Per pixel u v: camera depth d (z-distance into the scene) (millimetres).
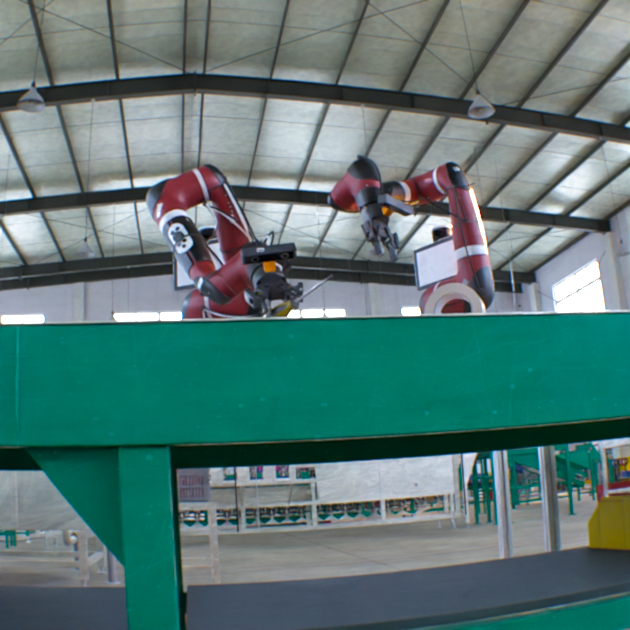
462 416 1243
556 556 1932
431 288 2531
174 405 1176
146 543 1133
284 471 8440
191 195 2134
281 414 1199
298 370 1220
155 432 1161
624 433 2264
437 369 1256
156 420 1166
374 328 1256
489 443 2189
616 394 1297
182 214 2064
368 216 2167
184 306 2404
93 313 27826
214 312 2331
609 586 1297
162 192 2107
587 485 13520
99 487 1177
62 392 1153
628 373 1311
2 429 1123
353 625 1215
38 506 4142
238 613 1403
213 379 1196
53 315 27566
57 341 1171
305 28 14319
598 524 1997
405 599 1460
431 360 1258
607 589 1294
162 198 2097
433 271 2677
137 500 1148
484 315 1294
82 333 1181
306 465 8249
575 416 1274
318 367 1226
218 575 4011
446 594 1475
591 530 2034
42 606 1476
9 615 1329
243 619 1327
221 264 2018
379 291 29622
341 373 1230
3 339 1157
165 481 1162
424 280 2707
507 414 1256
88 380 1164
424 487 8388
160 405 1173
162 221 2063
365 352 1244
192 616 1376
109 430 1151
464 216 2417
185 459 2047
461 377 1259
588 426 2250
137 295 28252
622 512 1871
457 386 1254
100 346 1180
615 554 1774
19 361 1154
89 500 1169
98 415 1154
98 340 1182
